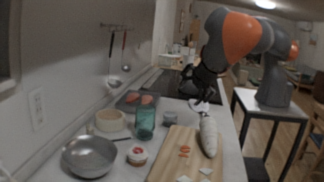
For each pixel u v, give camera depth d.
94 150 0.619
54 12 0.514
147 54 1.752
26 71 0.449
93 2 0.730
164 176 0.554
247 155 2.206
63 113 0.665
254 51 0.691
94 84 0.885
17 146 0.431
